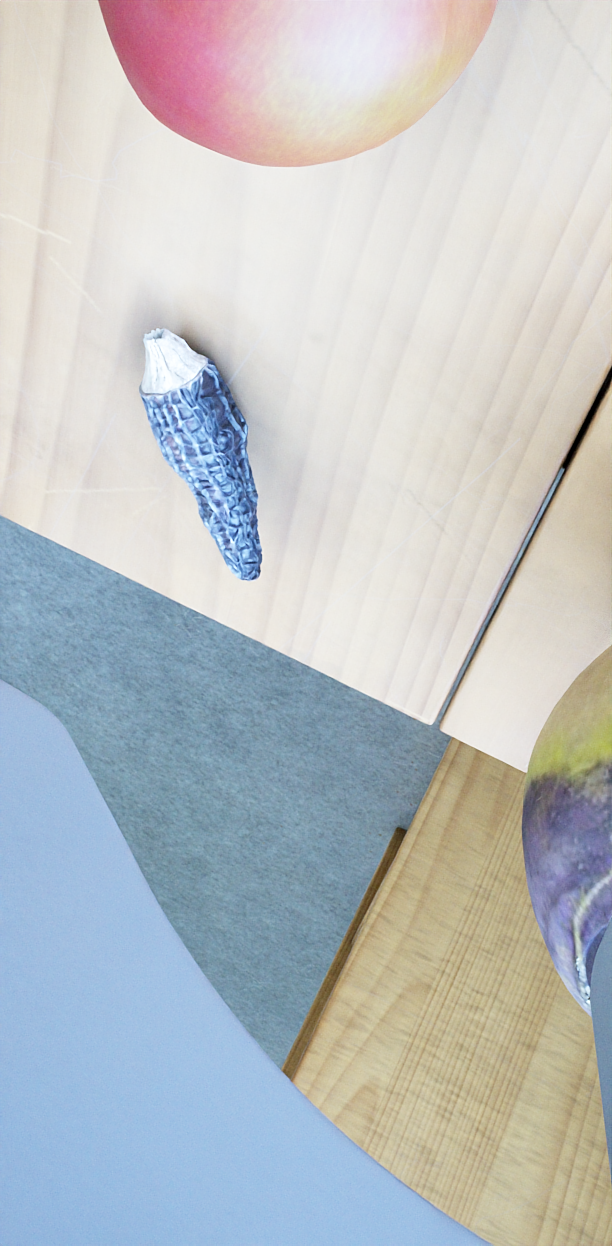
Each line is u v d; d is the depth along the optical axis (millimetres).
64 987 75
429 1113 1174
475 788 1325
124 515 490
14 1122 69
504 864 1293
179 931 2560
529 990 1240
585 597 436
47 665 2163
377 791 2064
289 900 2352
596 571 428
